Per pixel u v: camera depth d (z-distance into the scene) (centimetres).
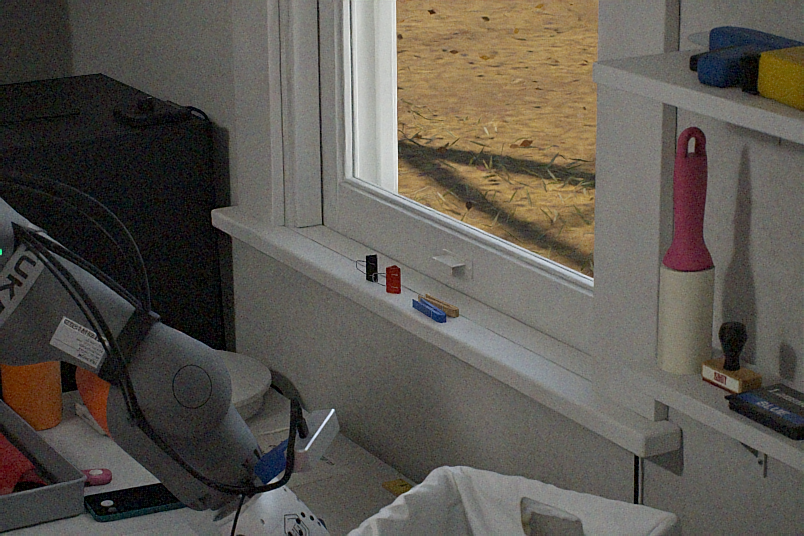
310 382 282.6
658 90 177.4
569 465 227.5
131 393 196.4
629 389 211.6
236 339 302.4
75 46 341.9
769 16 186.0
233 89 289.7
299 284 280.8
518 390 224.7
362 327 266.3
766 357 194.1
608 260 211.3
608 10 204.4
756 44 178.4
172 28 305.2
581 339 230.3
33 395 271.8
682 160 188.5
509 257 241.9
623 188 206.9
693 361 192.8
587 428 213.8
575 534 228.7
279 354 290.0
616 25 203.6
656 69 181.8
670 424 208.2
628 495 218.2
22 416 272.7
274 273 287.3
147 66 316.0
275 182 279.2
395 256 265.6
